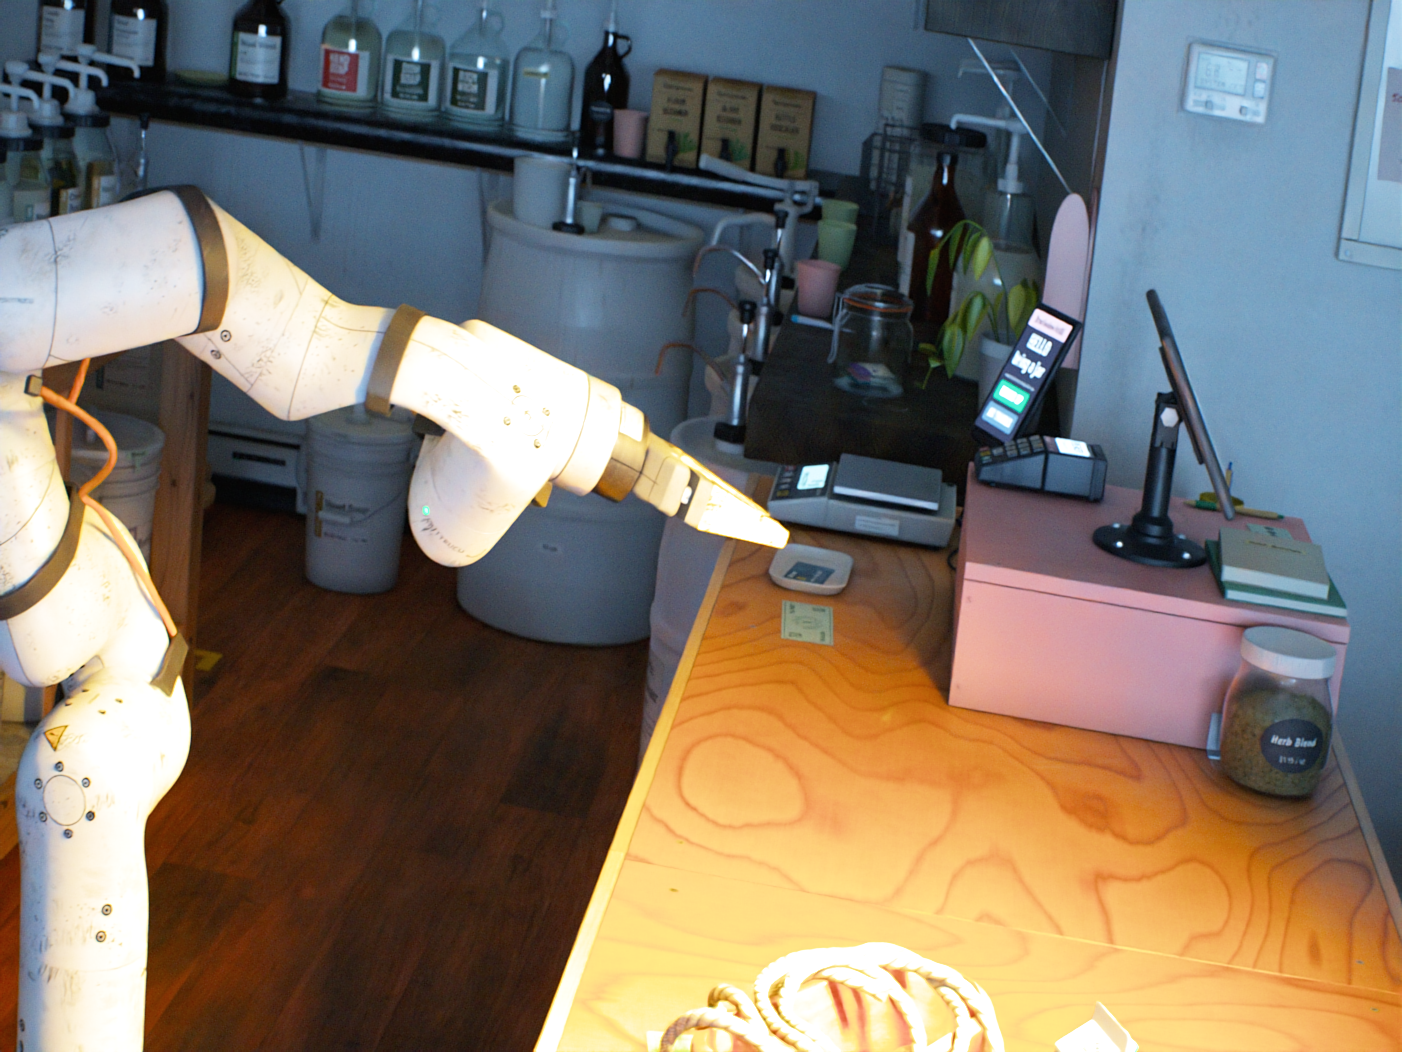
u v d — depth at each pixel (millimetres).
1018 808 2719
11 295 1685
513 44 6955
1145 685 2968
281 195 7114
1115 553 3078
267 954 4646
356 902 4911
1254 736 2838
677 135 6596
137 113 6759
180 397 5363
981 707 2996
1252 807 2814
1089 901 2505
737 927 2340
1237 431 3997
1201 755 2956
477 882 5078
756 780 2694
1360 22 3854
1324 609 2958
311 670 6085
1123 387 4006
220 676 5960
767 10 6855
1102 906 2497
